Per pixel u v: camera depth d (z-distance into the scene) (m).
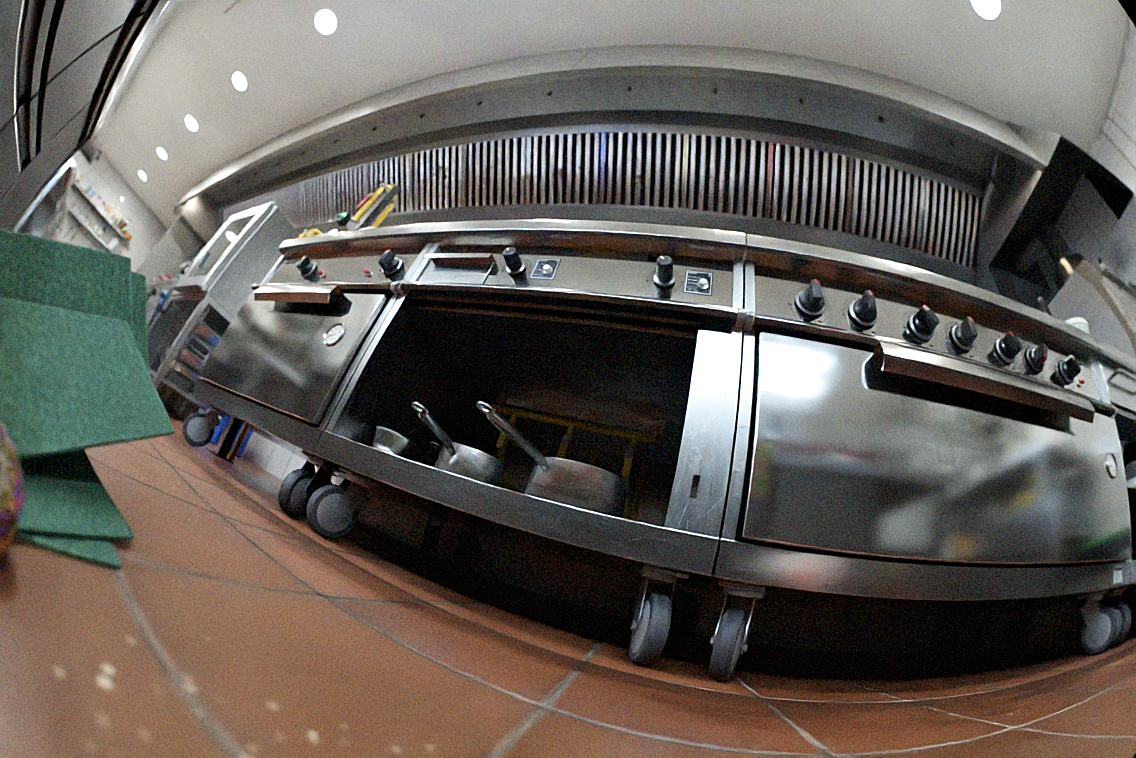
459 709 0.209
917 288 0.643
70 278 0.148
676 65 1.289
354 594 0.409
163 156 2.882
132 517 0.206
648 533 0.565
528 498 0.633
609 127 2.005
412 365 1.047
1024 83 0.587
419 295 0.957
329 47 1.797
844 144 1.552
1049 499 0.343
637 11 1.391
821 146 1.612
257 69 1.924
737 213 1.958
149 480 0.336
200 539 0.282
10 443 0.061
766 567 0.497
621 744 0.209
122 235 3.548
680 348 0.803
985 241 1.310
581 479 0.721
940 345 0.595
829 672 0.594
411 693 0.208
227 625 0.166
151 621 0.111
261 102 2.243
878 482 0.493
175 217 4.147
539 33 1.630
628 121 1.956
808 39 1.192
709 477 0.591
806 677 0.538
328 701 0.150
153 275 3.119
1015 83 0.635
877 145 1.470
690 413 0.652
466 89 1.642
